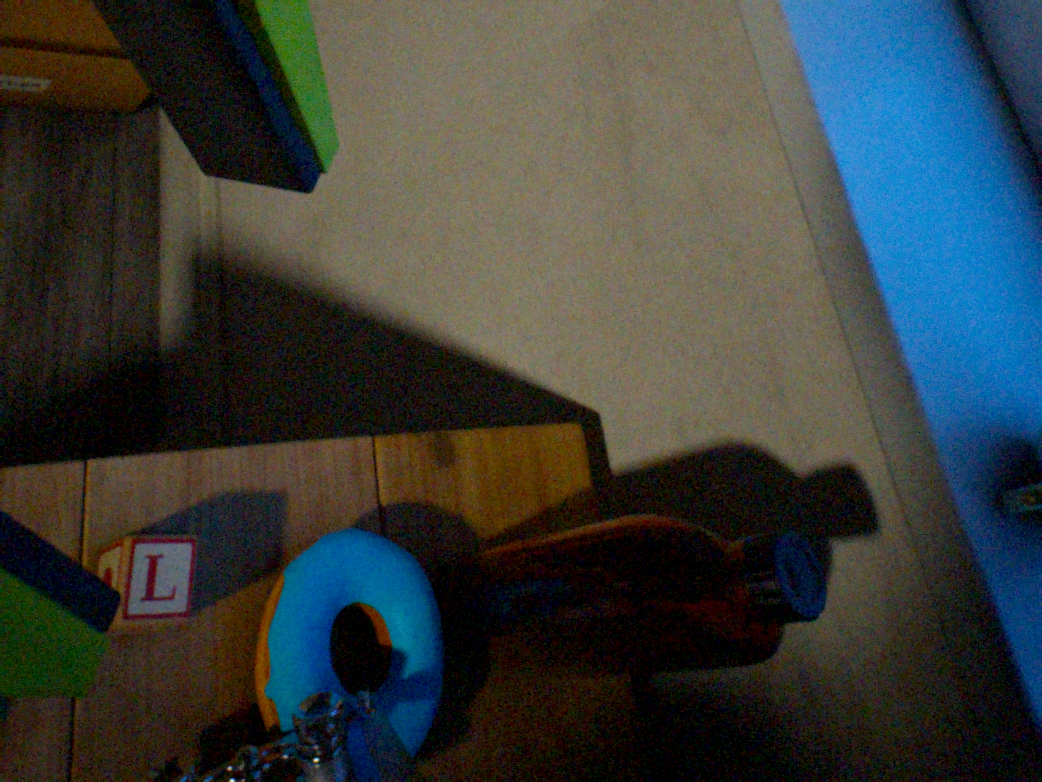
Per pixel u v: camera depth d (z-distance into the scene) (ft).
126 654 1.604
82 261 4.274
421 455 2.016
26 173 4.312
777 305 2.047
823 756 1.847
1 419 3.864
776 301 2.051
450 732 1.819
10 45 4.514
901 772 1.743
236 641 1.694
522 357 2.608
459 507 2.012
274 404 3.567
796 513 1.950
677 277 2.256
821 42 2.019
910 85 2.133
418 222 3.070
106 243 4.361
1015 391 1.828
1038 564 1.643
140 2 0.209
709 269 2.191
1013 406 1.803
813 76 1.945
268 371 3.642
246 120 0.233
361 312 3.234
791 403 1.991
